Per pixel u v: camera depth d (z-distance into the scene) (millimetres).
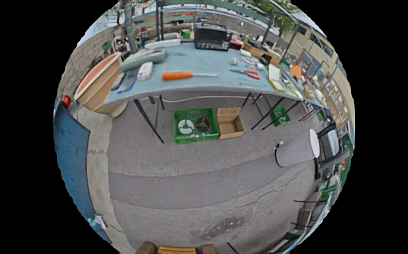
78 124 451
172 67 321
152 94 268
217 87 297
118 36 235
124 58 1053
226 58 413
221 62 379
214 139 962
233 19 3383
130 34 298
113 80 562
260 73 396
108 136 820
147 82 271
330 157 484
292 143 741
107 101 221
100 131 816
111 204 437
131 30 273
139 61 288
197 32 332
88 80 434
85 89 271
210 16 3240
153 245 277
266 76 396
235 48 527
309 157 483
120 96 235
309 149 478
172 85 271
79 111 825
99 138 770
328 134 604
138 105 374
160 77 286
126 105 1040
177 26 1239
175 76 269
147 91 253
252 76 345
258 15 290
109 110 744
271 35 3992
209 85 287
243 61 432
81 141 501
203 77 303
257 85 331
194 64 342
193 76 300
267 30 368
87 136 666
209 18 3400
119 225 297
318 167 784
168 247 318
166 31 3159
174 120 870
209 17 3319
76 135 392
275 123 1170
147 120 503
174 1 189
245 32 4358
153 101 1075
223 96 1279
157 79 280
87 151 612
